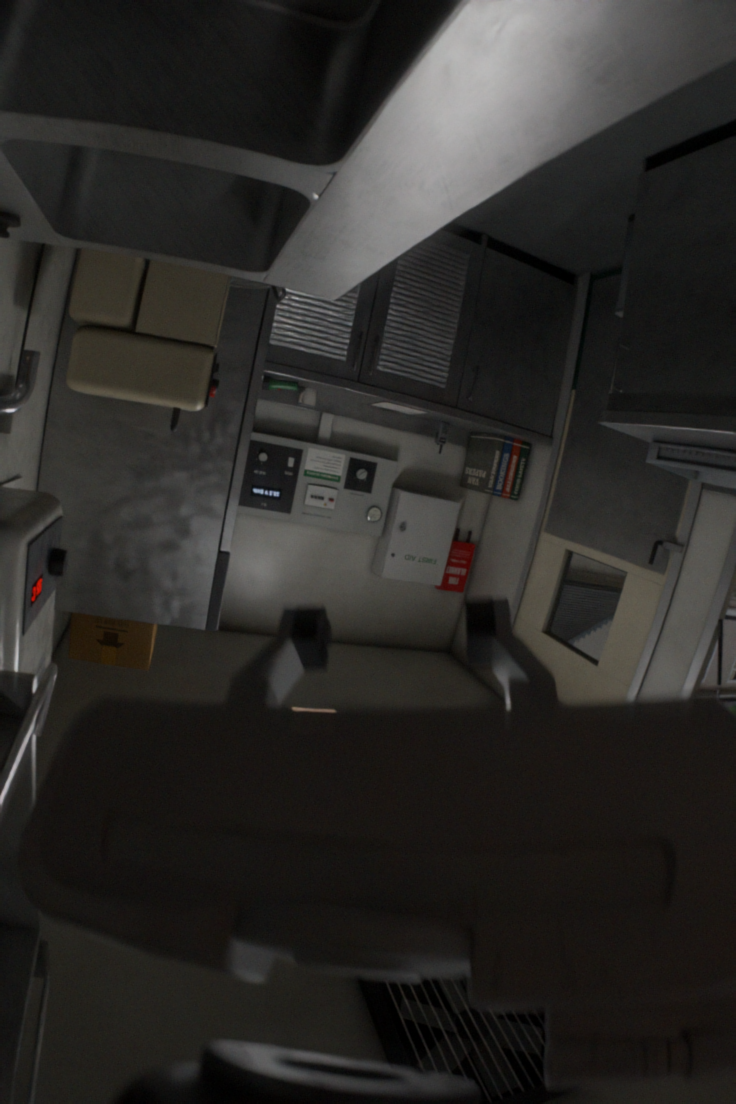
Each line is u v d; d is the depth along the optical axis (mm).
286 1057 97
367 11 357
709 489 1540
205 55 374
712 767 99
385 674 2617
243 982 877
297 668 185
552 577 2338
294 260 694
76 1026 700
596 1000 75
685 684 1532
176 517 1557
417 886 105
